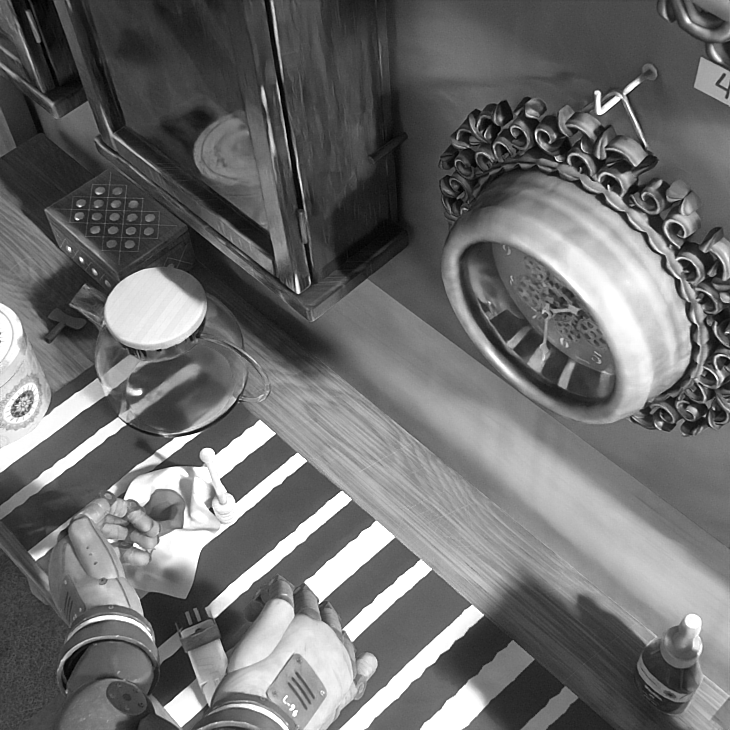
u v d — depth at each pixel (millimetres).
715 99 531
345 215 762
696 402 636
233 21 603
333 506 991
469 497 990
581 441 848
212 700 637
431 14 652
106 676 688
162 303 979
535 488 955
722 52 480
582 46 576
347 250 790
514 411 899
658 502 817
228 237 810
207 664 885
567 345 682
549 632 910
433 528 974
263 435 1041
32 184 1266
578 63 585
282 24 610
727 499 725
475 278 677
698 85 532
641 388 594
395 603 932
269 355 1099
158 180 847
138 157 848
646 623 951
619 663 891
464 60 655
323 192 728
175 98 904
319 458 1024
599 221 573
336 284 787
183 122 899
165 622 934
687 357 603
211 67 874
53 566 799
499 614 922
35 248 1206
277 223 728
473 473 1033
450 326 866
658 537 848
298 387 1074
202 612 916
